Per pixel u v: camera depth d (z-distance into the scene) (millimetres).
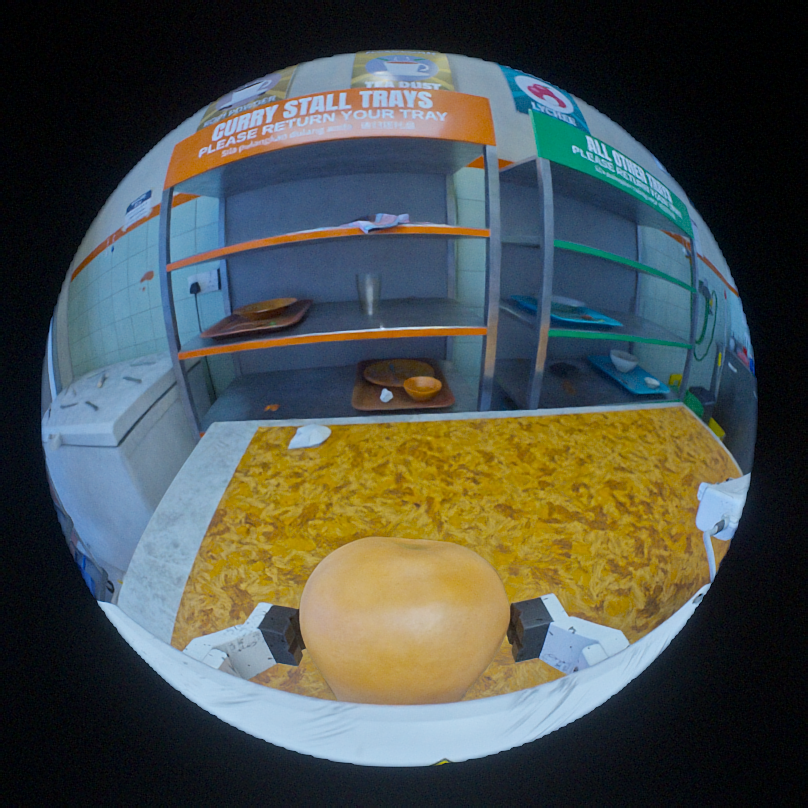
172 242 967
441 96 491
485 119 534
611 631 53
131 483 661
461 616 67
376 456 652
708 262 1121
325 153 661
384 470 613
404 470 612
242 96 609
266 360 1273
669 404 816
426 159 781
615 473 558
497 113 833
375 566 80
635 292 1253
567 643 61
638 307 1275
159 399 856
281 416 956
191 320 1150
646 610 267
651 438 654
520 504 516
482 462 625
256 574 392
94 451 596
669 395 1046
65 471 619
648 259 1169
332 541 460
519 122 852
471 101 499
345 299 1197
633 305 1288
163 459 845
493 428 733
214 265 1061
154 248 955
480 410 934
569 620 67
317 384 1157
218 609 324
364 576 77
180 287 1073
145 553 376
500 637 72
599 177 604
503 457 636
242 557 416
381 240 1103
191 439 1058
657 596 279
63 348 925
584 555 399
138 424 716
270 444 690
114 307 1025
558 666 62
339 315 964
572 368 1227
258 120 473
